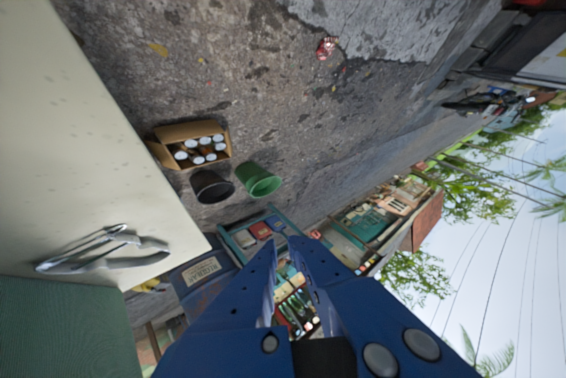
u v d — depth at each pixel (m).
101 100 0.086
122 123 0.098
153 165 0.130
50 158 0.092
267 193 1.370
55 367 0.125
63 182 0.105
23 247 0.122
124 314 0.220
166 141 0.737
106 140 0.100
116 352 0.177
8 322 0.116
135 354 0.196
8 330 0.114
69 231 0.133
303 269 0.086
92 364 0.149
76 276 0.177
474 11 1.474
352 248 7.927
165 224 0.193
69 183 0.107
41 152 0.089
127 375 0.173
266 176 1.169
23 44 0.063
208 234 1.859
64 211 0.119
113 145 0.104
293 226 2.017
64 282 0.171
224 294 0.062
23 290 0.134
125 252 0.192
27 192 0.098
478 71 1.922
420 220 10.100
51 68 0.070
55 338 0.136
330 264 0.073
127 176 0.125
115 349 0.178
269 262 0.080
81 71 0.075
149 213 0.166
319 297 0.060
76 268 0.155
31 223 0.113
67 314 0.155
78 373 0.135
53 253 0.140
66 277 0.170
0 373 0.100
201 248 0.305
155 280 1.452
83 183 0.111
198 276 1.456
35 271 0.133
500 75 1.844
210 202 1.157
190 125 0.802
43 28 0.063
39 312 0.134
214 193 1.229
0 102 0.070
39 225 0.116
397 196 11.552
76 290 0.177
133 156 0.116
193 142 0.819
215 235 1.973
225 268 1.580
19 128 0.078
